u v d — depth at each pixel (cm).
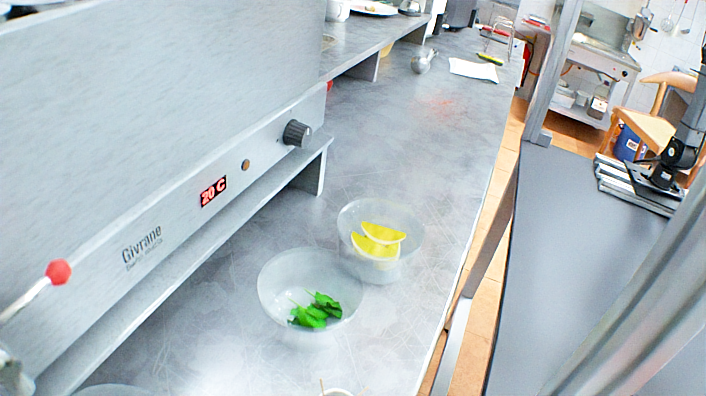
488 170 81.6
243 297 49.1
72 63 21.7
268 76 44.3
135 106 28.3
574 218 83.4
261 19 39.0
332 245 58.7
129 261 31.4
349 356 44.7
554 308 62.0
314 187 66.3
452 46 154.0
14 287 22.0
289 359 43.3
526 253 72.2
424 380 139.1
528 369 52.2
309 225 61.3
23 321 22.0
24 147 20.3
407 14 131.8
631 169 97.8
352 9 120.2
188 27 30.3
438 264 58.4
